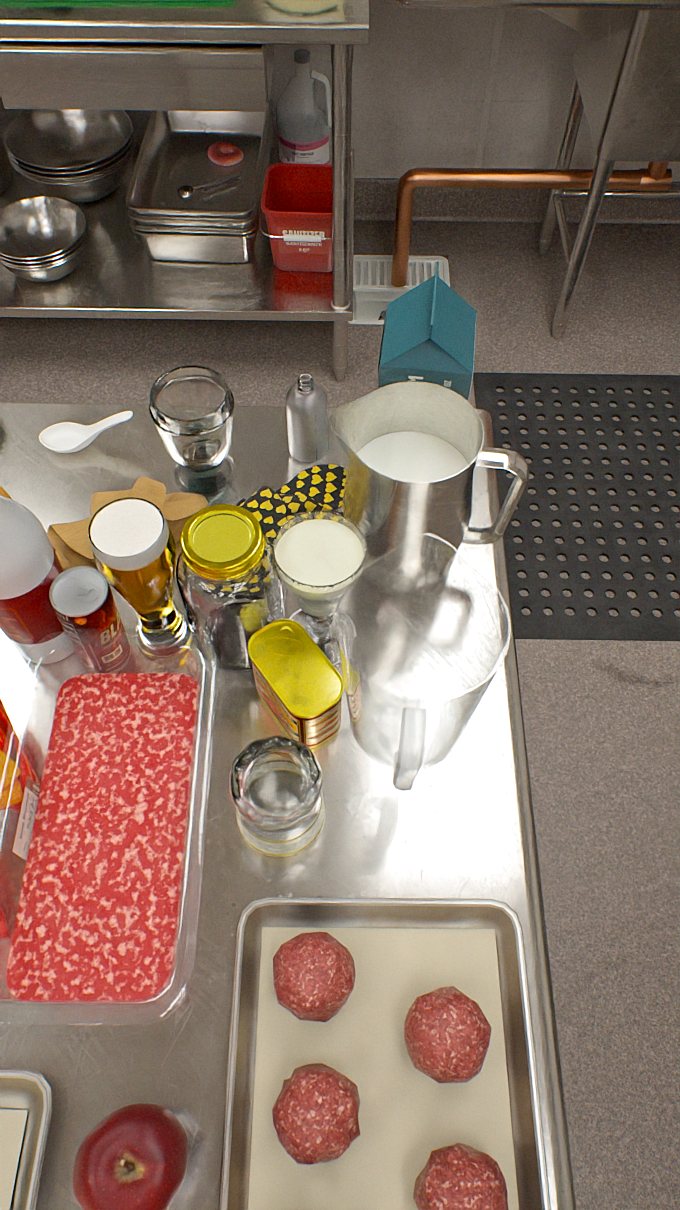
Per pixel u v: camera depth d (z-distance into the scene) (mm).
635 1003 1537
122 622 895
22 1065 680
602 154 1961
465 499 803
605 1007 1534
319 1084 624
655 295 2551
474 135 2517
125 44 1605
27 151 2340
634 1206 1380
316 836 770
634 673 1887
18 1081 661
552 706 1844
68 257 2101
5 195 2389
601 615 1955
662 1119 1443
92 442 1027
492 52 2321
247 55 1593
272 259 2245
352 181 2428
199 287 2185
